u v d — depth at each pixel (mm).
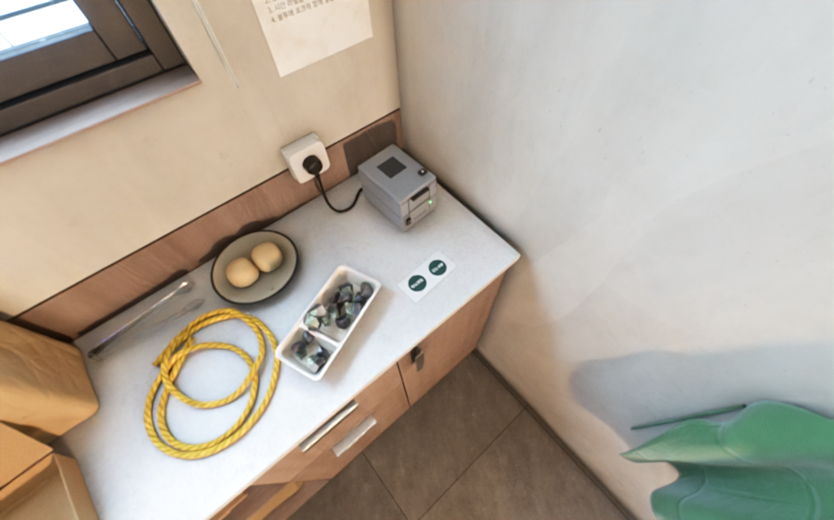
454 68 677
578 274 741
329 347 705
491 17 550
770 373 527
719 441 590
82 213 590
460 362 1568
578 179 598
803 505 544
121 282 719
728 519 632
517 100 603
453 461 1374
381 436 1420
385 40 755
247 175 749
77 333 729
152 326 725
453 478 1345
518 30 526
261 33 591
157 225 690
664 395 749
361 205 908
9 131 499
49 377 599
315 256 831
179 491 596
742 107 375
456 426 1437
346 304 730
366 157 953
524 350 1184
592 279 716
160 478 605
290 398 670
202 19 501
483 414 1459
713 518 661
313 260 825
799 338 465
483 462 1371
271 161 765
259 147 725
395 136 974
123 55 535
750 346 527
